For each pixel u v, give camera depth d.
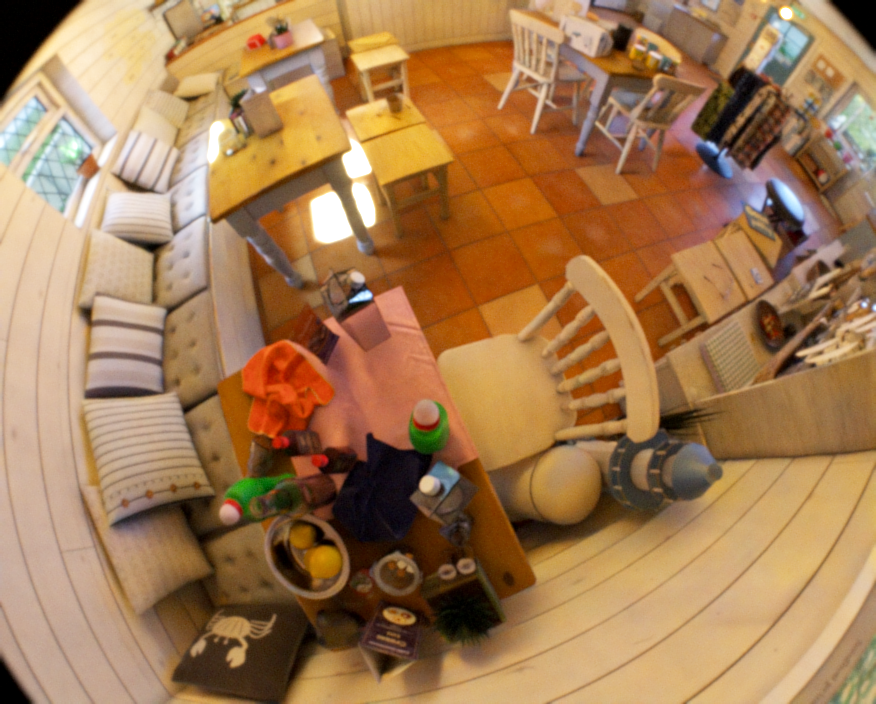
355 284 0.537
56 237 0.510
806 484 0.438
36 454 0.373
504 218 1.698
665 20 2.432
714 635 0.297
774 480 0.559
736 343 0.981
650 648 0.364
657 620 0.420
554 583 0.770
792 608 0.220
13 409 0.307
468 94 1.948
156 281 1.074
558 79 1.421
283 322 1.577
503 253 1.654
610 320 0.738
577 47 1.092
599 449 1.098
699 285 1.157
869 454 0.298
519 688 0.409
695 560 0.521
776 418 0.615
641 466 0.810
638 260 1.669
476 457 0.722
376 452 0.693
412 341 0.769
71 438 0.550
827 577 0.205
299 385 0.744
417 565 0.676
